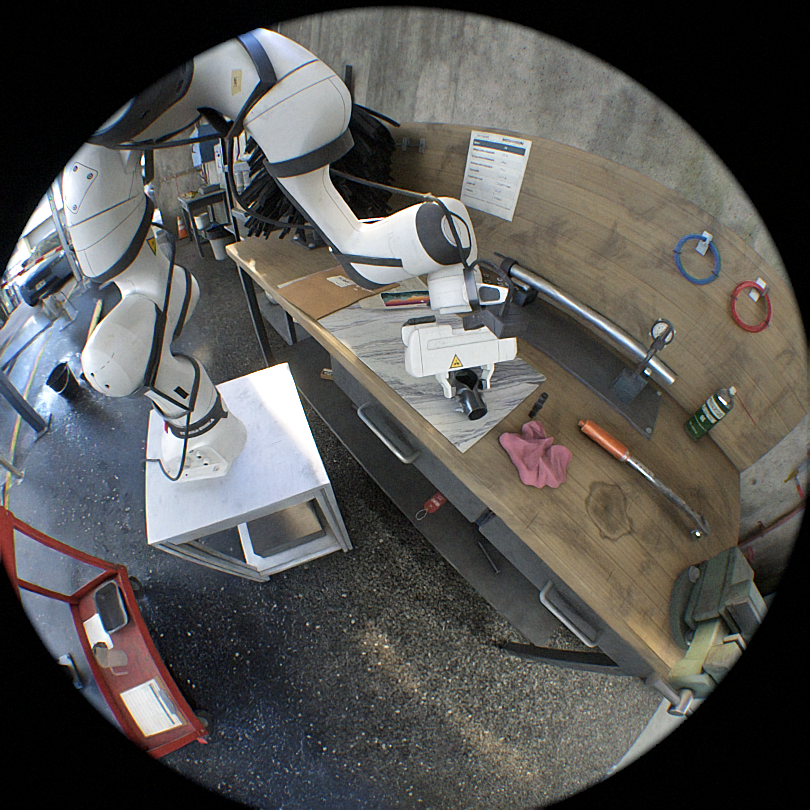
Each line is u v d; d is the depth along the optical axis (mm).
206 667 736
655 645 236
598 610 308
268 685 749
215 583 976
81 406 1438
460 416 480
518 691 779
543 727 648
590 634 378
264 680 759
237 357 1822
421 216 282
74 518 956
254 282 2525
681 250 389
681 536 348
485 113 541
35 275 2371
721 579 209
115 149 96
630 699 639
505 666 857
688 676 135
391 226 307
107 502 1077
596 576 320
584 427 468
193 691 646
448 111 609
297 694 745
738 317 320
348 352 561
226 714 619
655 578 307
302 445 595
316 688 773
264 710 673
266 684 750
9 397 831
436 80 529
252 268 809
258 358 1824
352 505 1275
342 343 575
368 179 682
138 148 111
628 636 268
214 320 2099
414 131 722
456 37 336
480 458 434
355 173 703
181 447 469
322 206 290
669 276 453
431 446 469
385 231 315
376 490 1330
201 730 448
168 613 839
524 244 743
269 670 791
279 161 206
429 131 687
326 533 1045
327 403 1345
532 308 735
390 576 1093
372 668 850
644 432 486
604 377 579
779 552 292
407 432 557
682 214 332
